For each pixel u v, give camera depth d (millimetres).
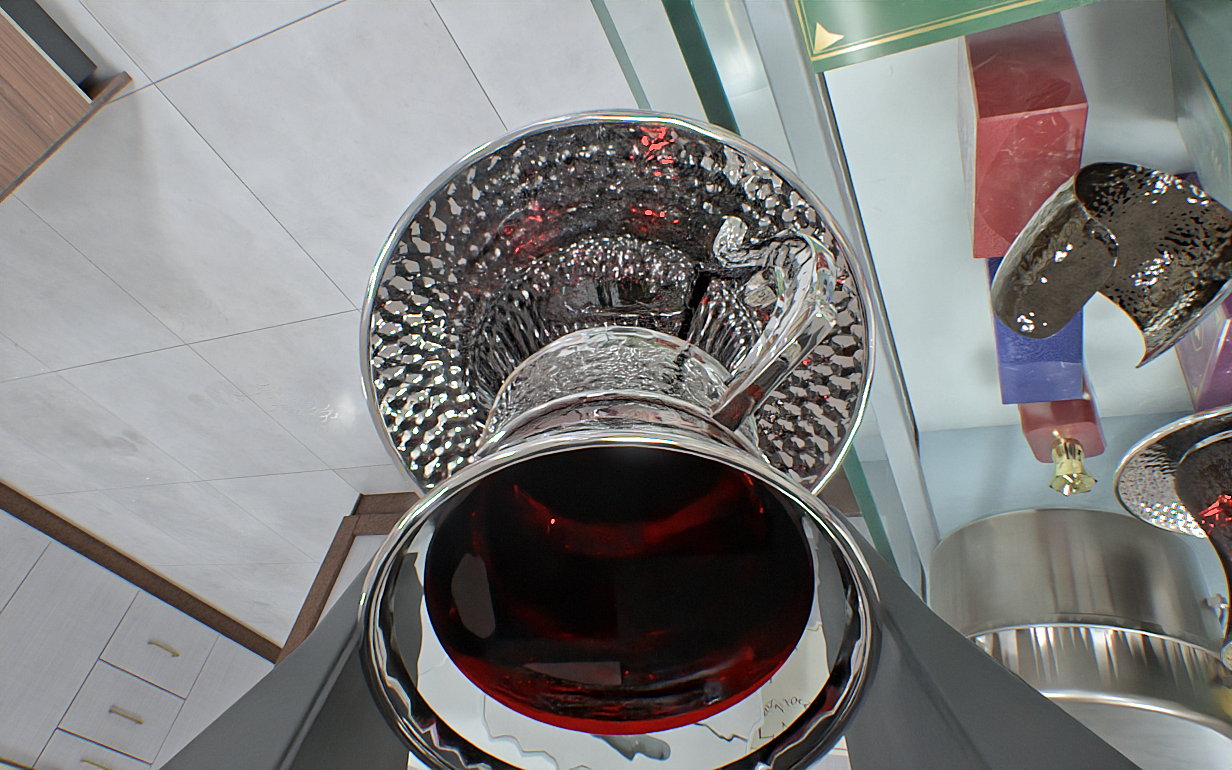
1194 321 244
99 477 2906
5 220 1831
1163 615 372
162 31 1342
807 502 86
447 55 1271
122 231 1777
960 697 85
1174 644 366
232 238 1721
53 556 3218
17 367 2373
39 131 1258
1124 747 388
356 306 1820
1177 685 354
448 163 1442
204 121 1479
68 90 1307
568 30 1197
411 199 1529
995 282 279
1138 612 372
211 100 1437
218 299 1905
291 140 1473
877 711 102
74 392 2425
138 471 2793
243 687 3916
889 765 99
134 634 3472
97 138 1568
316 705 89
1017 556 408
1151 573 386
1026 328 270
